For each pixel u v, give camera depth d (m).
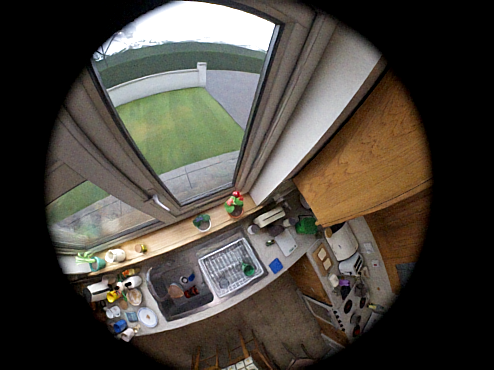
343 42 0.094
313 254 0.886
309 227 0.866
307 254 0.912
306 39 0.126
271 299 1.288
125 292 0.463
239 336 0.838
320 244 0.952
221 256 0.783
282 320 1.098
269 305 1.234
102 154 0.155
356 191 0.292
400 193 0.153
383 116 0.145
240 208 0.765
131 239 0.588
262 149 0.466
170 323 0.443
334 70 0.157
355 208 0.306
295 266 1.226
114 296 0.358
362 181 0.264
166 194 0.451
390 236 0.396
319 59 0.165
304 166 0.520
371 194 0.242
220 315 1.077
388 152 0.166
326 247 0.951
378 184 0.215
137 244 0.515
